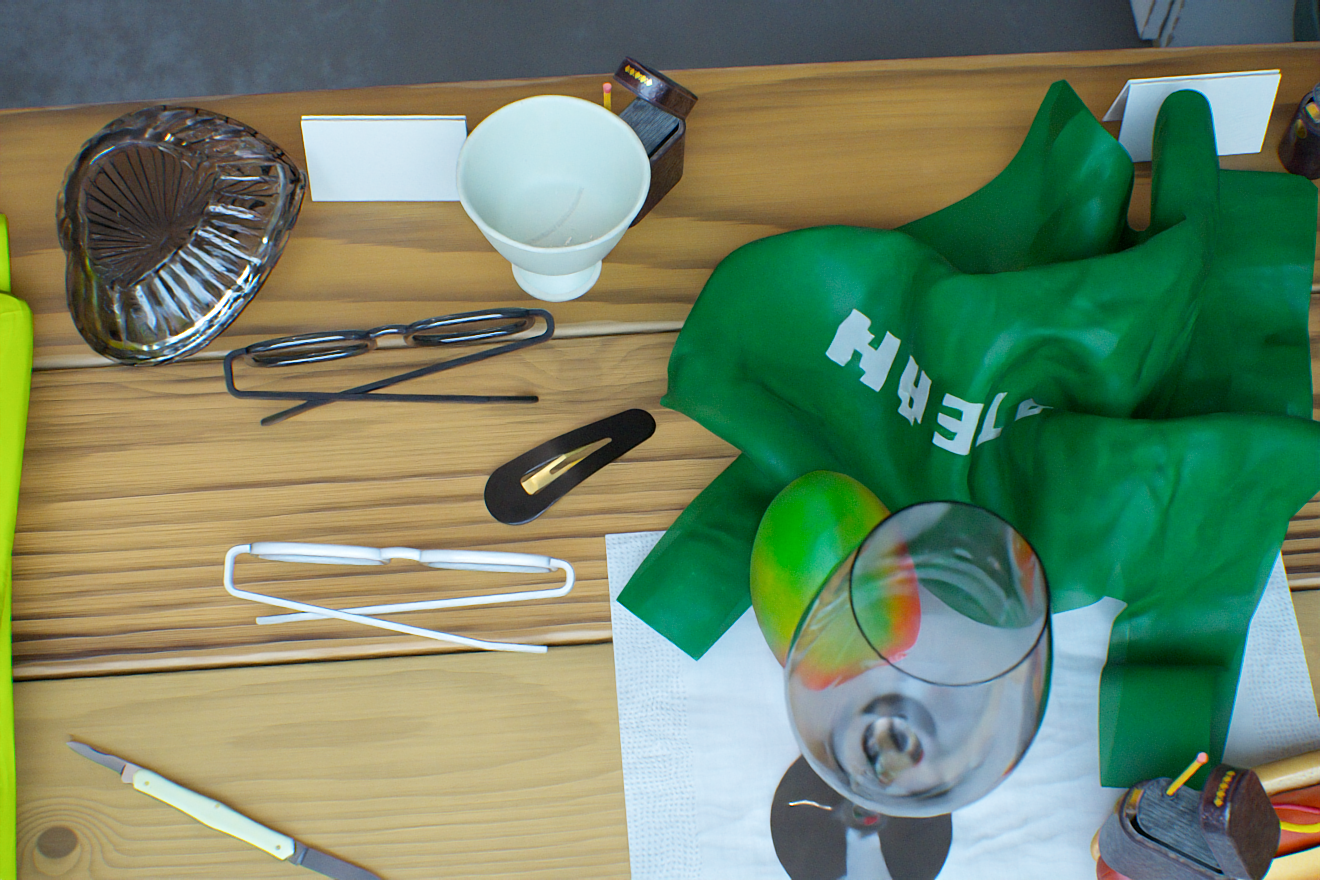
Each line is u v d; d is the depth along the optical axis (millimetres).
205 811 749
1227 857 665
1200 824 657
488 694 782
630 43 1882
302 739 771
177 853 749
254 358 825
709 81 921
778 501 745
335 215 882
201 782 762
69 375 841
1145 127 891
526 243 841
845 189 896
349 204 885
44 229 874
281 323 856
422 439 832
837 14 1905
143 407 835
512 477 820
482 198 830
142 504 814
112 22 1878
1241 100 886
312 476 822
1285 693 790
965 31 1901
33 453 823
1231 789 651
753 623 797
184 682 780
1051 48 1895
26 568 800
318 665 785
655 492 824
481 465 827
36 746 766
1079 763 774
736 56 1879
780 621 739
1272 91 884
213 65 1858
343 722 775
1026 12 1914
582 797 764
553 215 848
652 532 814
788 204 891
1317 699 790
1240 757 777
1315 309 874
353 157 866
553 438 825
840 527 722
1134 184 902
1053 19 1911
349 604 797
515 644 775
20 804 755
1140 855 699
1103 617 803
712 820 760
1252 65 935
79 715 773
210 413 834
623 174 833
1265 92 884
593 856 753
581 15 1896
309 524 812
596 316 862
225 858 749
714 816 761
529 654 790
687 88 919
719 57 1878
